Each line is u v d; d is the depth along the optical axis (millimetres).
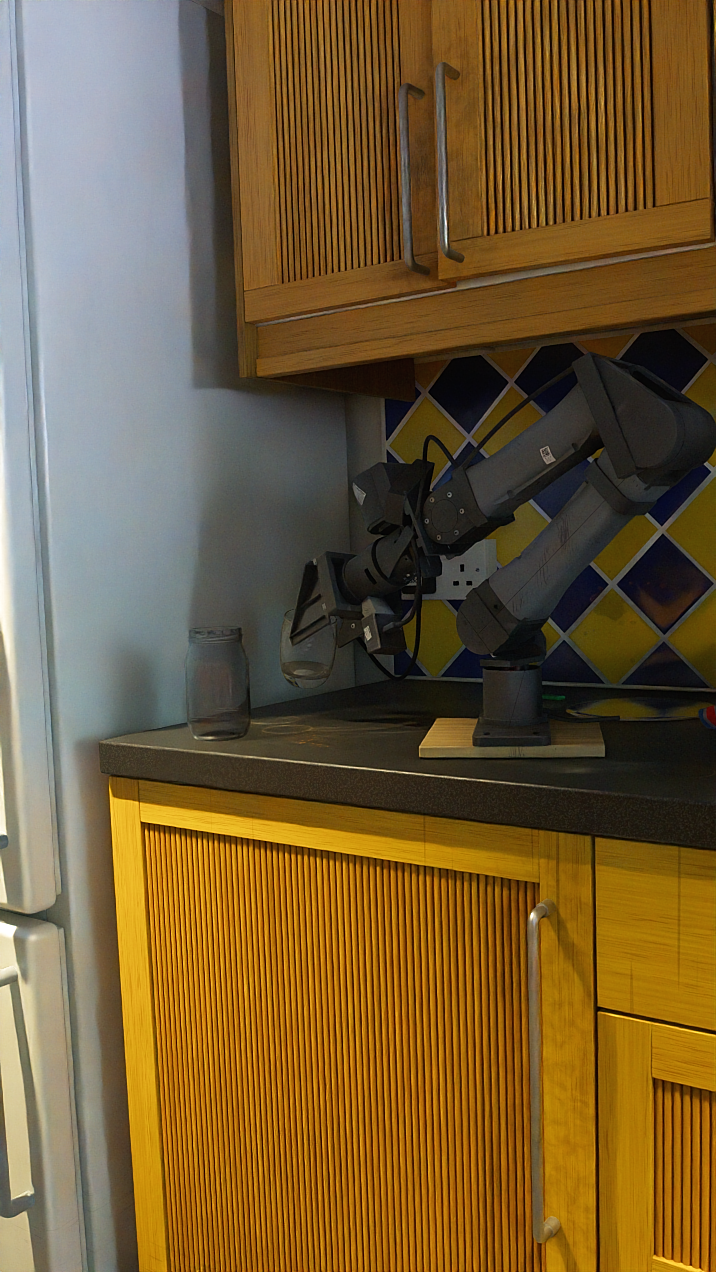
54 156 1318
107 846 1405
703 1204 959
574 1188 1025
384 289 1301
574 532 1107
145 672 1453
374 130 1299
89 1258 1403
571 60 1143
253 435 1616
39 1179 1345
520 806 1011
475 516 1182
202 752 1229
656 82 1097
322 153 1344
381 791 1096
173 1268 1354
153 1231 1362
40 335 1309
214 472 1551
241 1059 1260
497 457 1160
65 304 1337
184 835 1278
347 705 1534
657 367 1525
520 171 1188
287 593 1684
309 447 1720
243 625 1605
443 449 1203
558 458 1121
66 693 1349
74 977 1369
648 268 1148
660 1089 974
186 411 1505
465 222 1215
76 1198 1375
